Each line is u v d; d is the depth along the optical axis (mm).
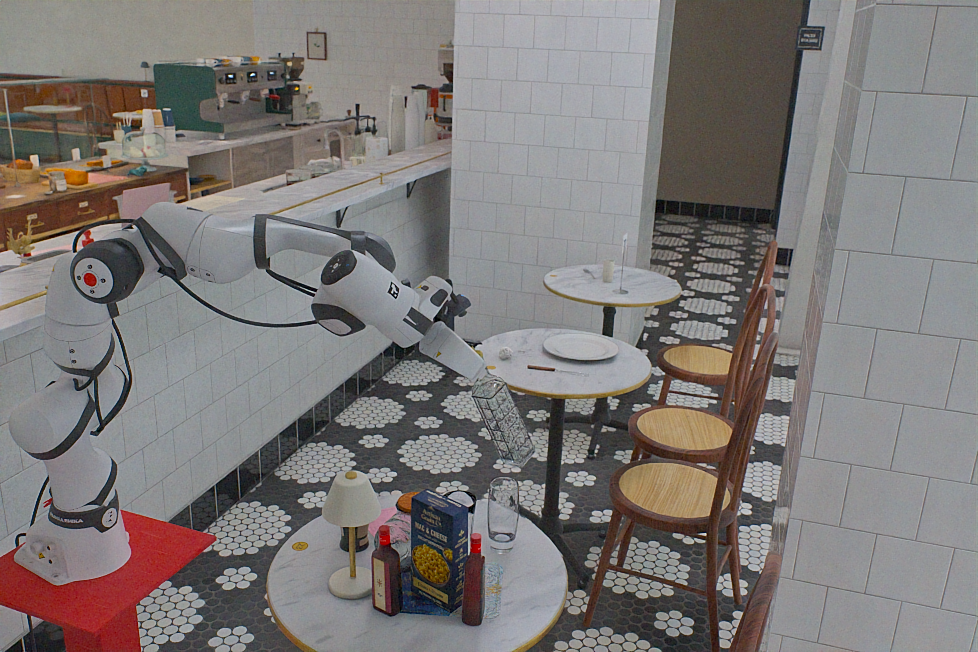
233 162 6600
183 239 1420
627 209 4327
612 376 2778
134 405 2739
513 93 4327
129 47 10526
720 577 3037
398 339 1411
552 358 2912
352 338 4235
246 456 3428
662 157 9009
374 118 4986
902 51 1609
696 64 8642
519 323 4687
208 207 4206
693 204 9049
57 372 2407
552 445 3002
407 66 9545
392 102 5547
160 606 2779
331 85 9881
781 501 2245
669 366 3689
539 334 3137
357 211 4105
